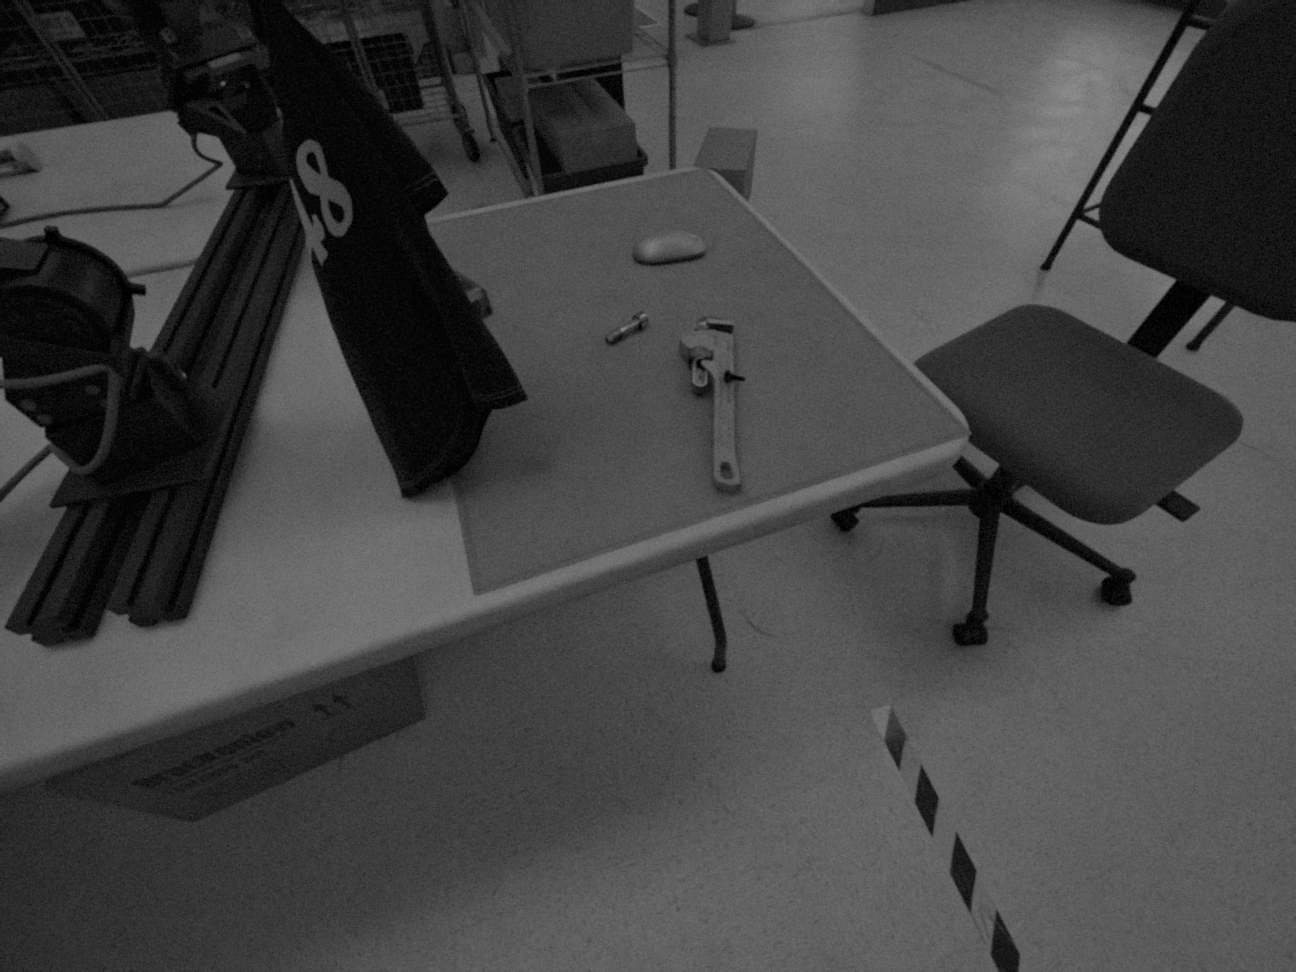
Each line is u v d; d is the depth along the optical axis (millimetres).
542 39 1708
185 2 577
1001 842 995
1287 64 799
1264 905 928
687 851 1004
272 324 749
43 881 1012
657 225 896
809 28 4025
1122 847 984
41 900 995
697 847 1007
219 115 638
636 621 1278
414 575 519
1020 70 3350
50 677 471
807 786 1060
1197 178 916
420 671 1225
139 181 1073
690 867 989
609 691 1183
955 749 1090
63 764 449
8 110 2199
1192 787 1036
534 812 1051
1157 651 1193
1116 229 1029
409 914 963
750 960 910
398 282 442
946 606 1273
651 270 817
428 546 538
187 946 947
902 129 2889
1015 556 1345
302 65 329
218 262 798
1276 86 814
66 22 2089
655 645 1242
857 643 1228
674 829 1026
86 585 494
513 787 1078
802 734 1117
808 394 646
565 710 1163
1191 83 884
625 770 1089
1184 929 914
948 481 1490
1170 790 1035
